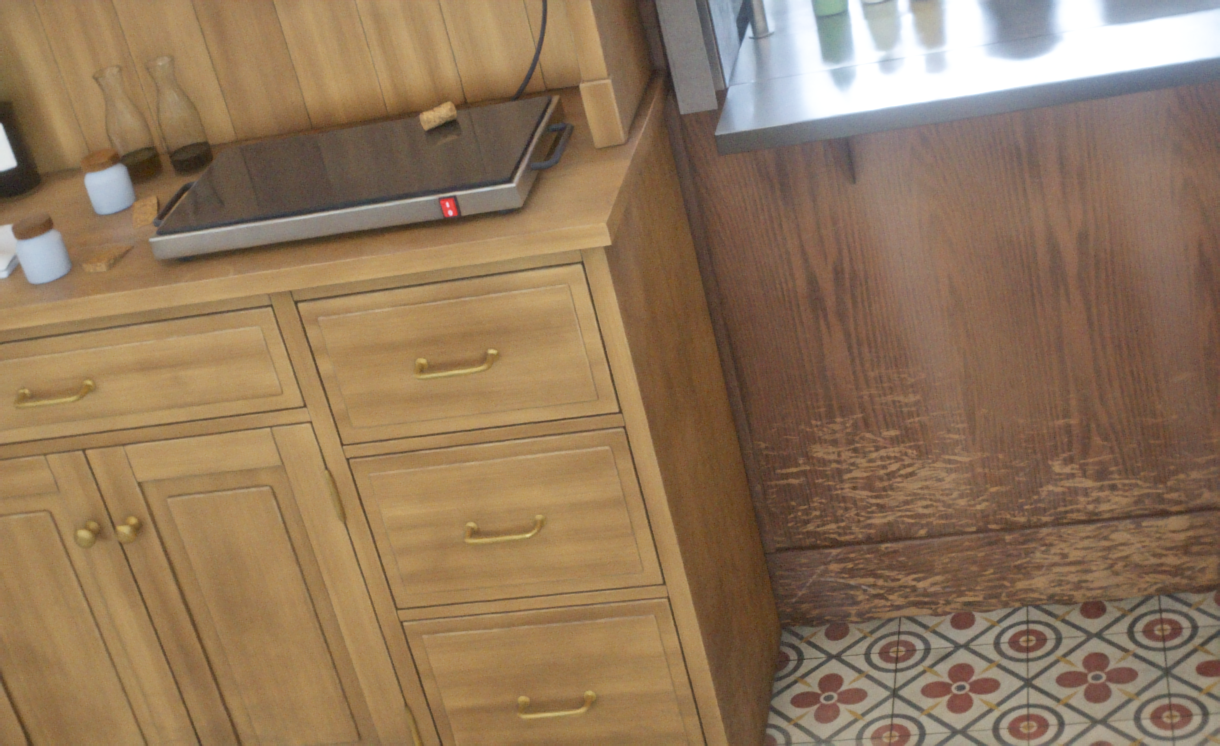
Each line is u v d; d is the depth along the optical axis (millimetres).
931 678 3037
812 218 2894
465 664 2775
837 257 2917
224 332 2580
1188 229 2801
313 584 2769
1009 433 3007
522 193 2454
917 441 3042
